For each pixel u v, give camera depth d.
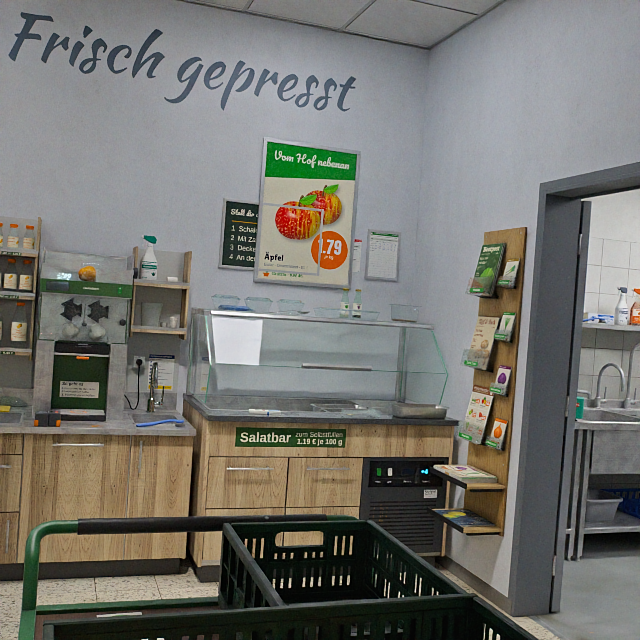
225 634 0.983
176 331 4.330
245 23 4.605
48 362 3.919
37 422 3.658
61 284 3.869
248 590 1.224
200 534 3.826
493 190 4.151
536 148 3.789
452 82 4.678
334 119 4.813
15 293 4.044
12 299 4.224
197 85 4.526
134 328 4.253
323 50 4.772
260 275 4.686
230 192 4.615
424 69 5.002
